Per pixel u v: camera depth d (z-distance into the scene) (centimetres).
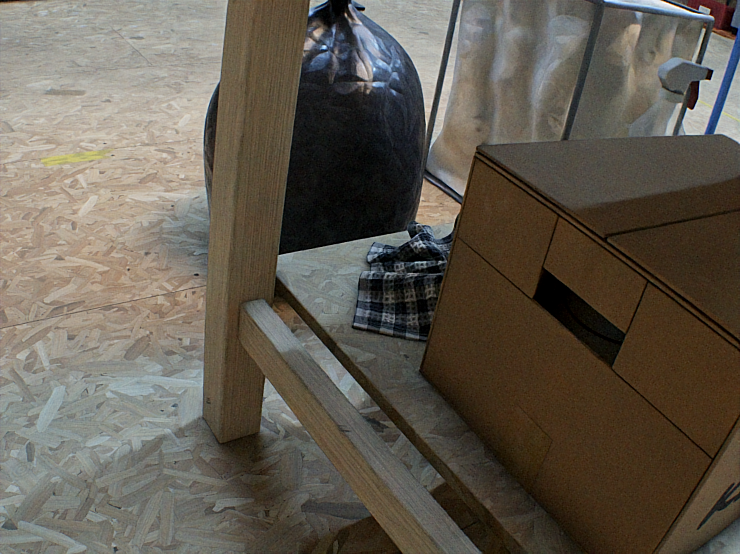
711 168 65.7
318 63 106.0
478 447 62.7
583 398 51.8
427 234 84.9
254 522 79.7
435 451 61.5
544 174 55.4
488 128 157.0
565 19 128.6
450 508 86.3
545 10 135.2
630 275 46.4
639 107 146.5
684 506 44.5
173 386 96.7
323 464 89.4
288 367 71.0
